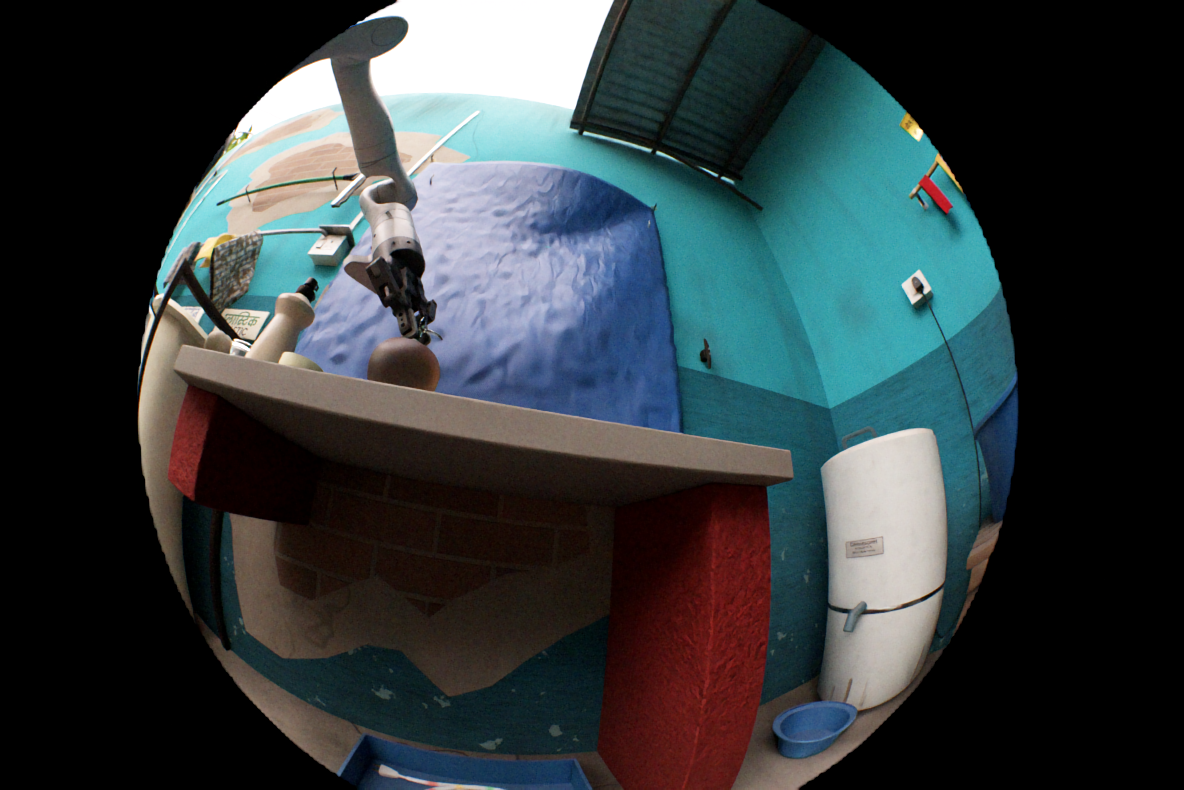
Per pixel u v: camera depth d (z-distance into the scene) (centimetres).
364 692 33.6
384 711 33.0
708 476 31.2
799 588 64.8
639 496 46.3
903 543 36.2
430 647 42.2
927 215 45.5
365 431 25.7
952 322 45.2
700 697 23.6
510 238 84.5
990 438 18.0
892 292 69.4
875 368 77.8
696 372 82.9
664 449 29.2
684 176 145.6
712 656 25.4
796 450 83.0
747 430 80.0
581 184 94.1
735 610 28.2
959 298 40.6
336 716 27.8
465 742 34.6
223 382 18.9
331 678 32.3
